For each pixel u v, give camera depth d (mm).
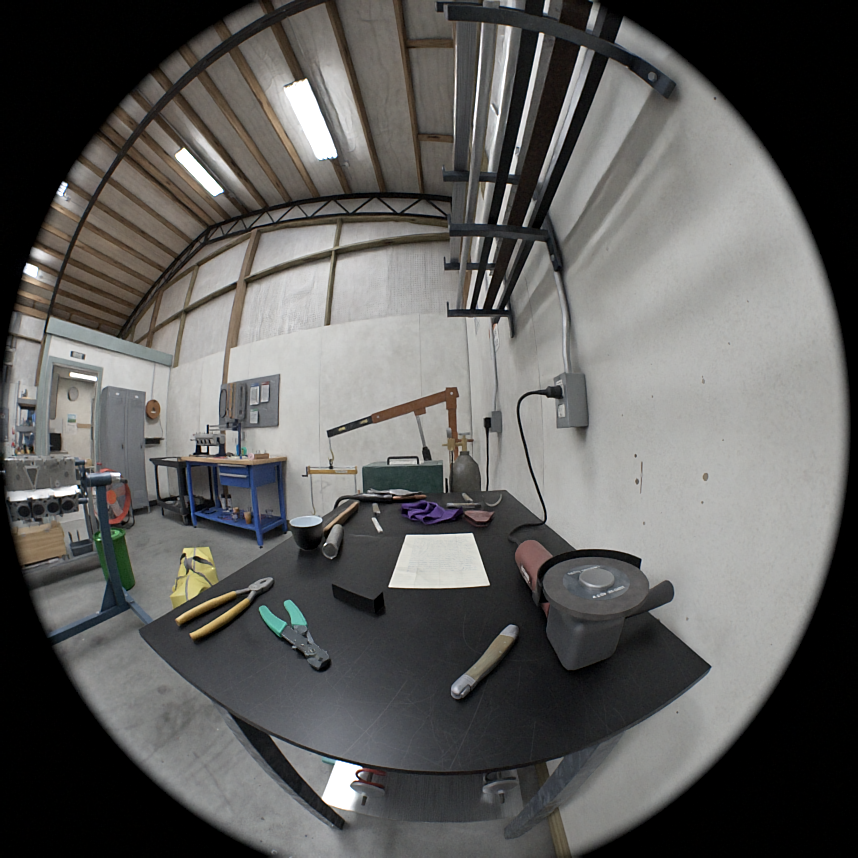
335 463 2723
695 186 86
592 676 136
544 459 711
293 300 2995
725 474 131
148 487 2477
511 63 166
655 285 218
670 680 81
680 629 141
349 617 277
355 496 933
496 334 1271
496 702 141
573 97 143
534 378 775
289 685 146
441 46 682
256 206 3050
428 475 1231
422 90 1246
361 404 2725
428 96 1317
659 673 97
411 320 2721
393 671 189
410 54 806
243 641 184
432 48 725
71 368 923
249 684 128
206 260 3213
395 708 141
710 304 133
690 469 188
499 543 514
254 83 742
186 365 3009
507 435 1168
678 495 205
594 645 147
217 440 2406
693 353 175
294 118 1462
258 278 3072
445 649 222
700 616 118
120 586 521
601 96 127
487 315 946
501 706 135
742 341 99
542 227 497
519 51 89
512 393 1054
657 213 166
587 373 449
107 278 1972
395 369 2712
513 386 1032
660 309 220
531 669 172
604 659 145
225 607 232
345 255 2968
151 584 929
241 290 2977
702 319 150
